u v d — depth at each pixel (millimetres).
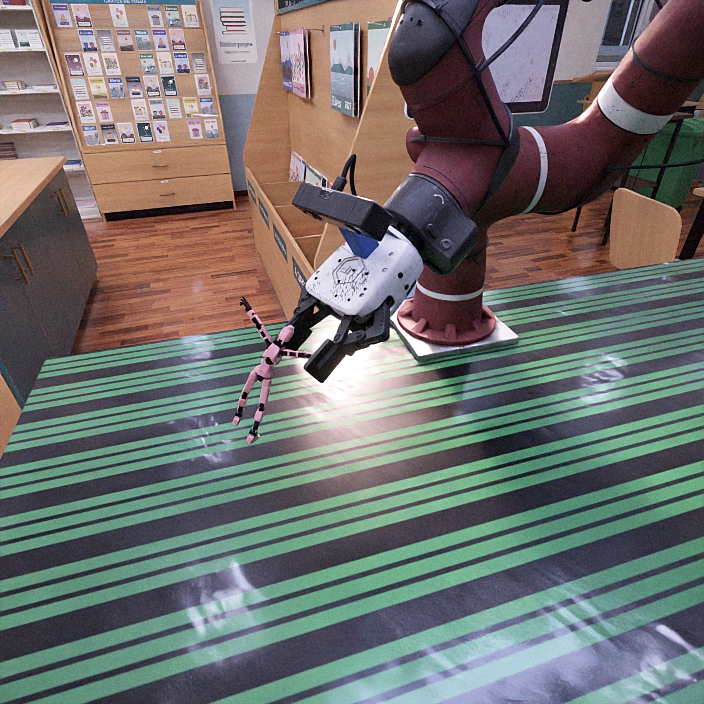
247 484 640
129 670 452
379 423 740
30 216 2078
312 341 945
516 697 430
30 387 1738
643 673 445
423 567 537
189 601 507
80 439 717
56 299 2200
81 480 649
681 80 588
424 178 475
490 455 681
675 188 3695
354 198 406
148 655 462
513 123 481
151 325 2651
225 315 2741
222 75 4244
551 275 3164
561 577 526
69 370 869
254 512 602
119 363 886
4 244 1757
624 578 524
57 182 2582
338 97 1915
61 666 455
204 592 515
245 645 469
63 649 468
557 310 1044
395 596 509
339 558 547
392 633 478
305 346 930
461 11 397
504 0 443
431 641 471
